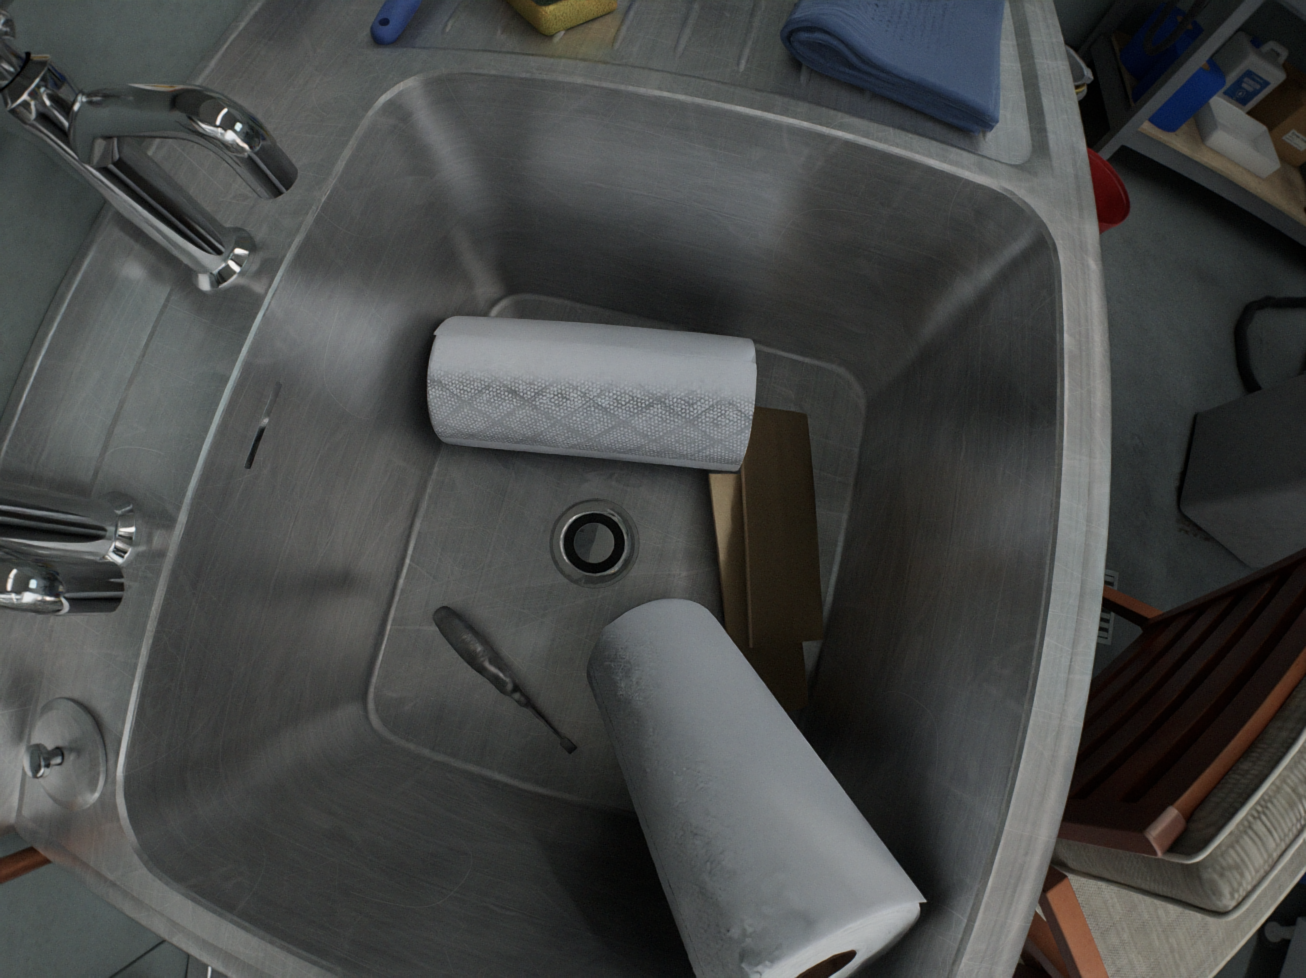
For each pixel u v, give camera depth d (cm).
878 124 28.9
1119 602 90.9
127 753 22.3
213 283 26.7
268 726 34.7
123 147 17.7
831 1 27.0
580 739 48.5
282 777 34.2
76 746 21.3
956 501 33.6
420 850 32.6
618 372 42.4
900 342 45.7
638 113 31.4
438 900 28.0
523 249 50.0
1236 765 32.1
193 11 22.4
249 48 26.2
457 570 51.9
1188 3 102.5
